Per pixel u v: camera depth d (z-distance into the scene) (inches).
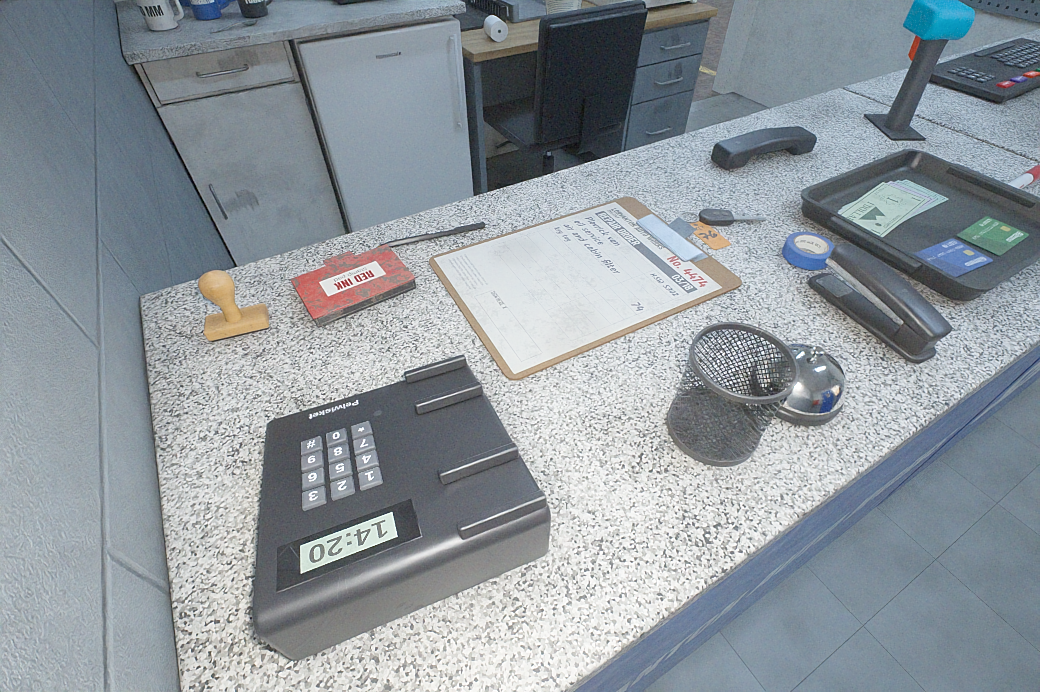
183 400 19.25
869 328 21.74
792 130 32.58
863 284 21.44
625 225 27.19
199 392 19.51
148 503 16.17
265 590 11.97
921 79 33.27
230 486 16.81
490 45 73.10
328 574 12.17
